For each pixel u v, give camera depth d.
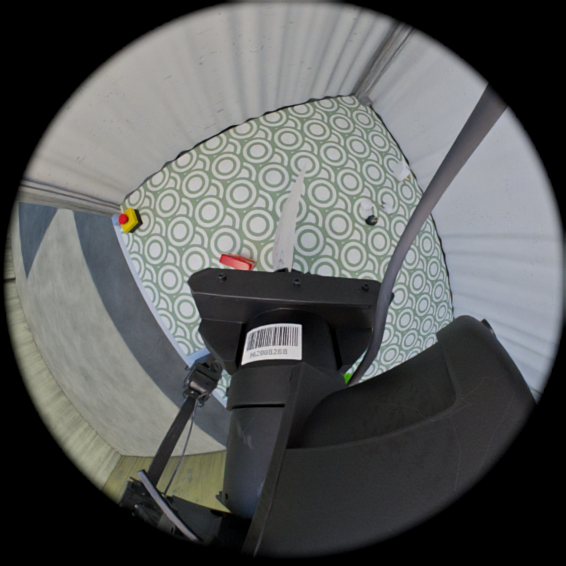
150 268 0.548
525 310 0.266
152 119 0.288
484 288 0.467
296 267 0.597
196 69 0.208
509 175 0.200
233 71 0.260
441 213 0.563
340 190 0.574
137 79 0.143
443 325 0.709
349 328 0.107
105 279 1.177
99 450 1.160
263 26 0.140
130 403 1.369
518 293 0.296
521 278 0.273
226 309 0.097
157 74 0.165
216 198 0.541
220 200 0.543
